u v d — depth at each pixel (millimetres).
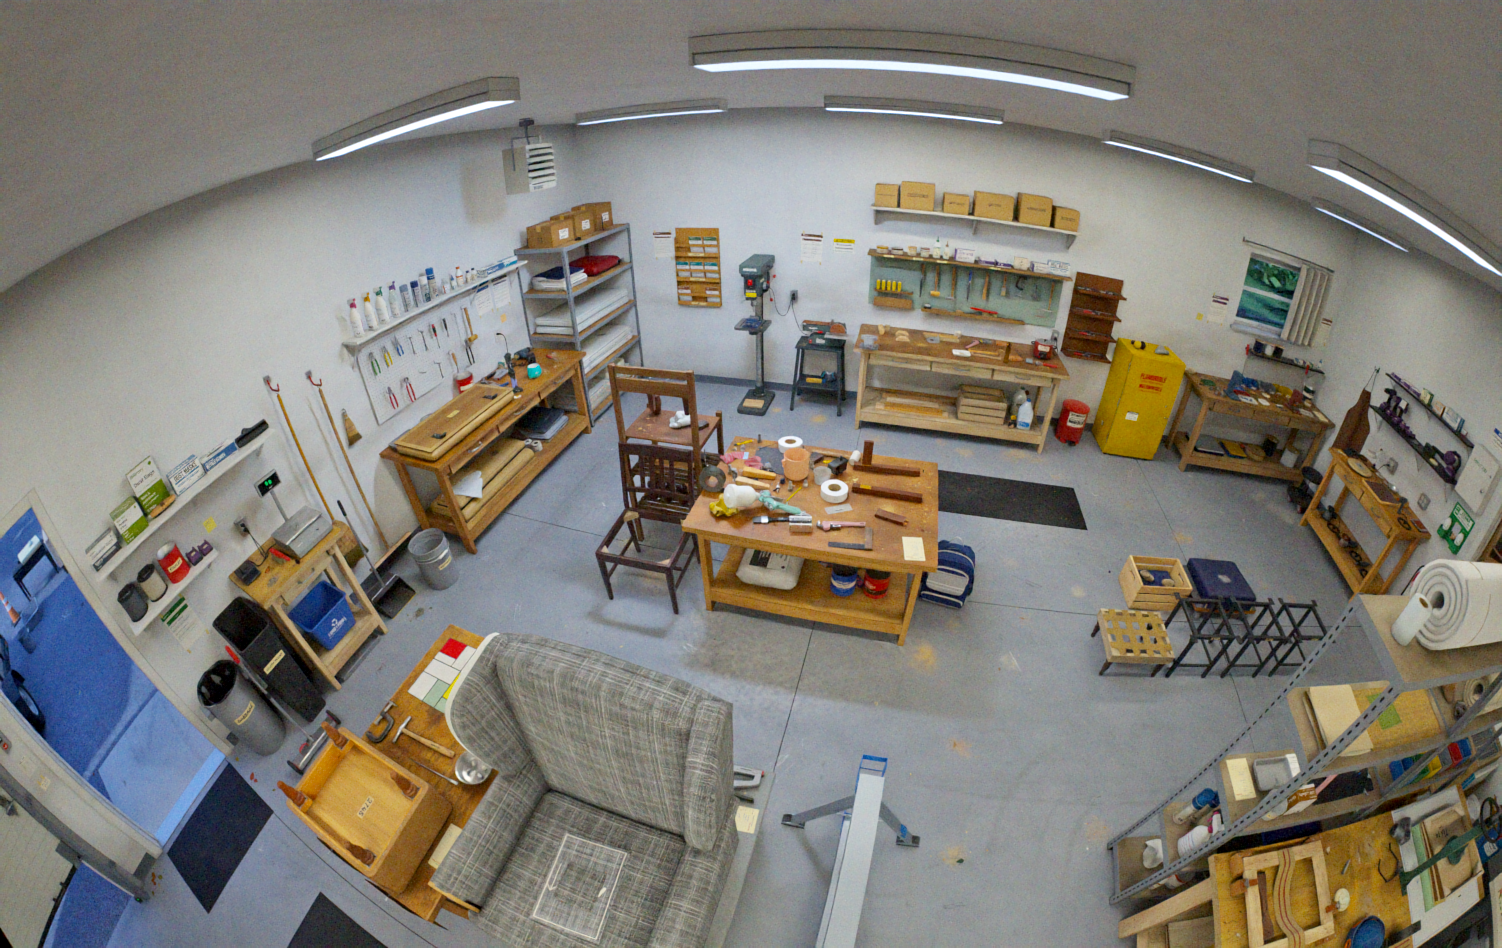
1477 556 1556
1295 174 1849
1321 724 926
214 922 959
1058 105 2185
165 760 1615
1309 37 364
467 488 3759
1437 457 2150
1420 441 2385
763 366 5618
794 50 1220
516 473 4237
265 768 1914
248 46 421
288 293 2385
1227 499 4139
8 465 644
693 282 5560
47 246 578
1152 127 2108
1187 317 4310
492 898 1120
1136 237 4115
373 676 2670
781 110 4417
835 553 2726
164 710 1913
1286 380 4193
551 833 1340
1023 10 771
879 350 4722
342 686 2557
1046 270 4396
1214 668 2626
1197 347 4417
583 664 1255
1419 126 367
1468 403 1768
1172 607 3080
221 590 2046
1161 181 3766
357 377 3060
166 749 1684
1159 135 2373
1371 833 829
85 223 716
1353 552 2996
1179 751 2204
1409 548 2324
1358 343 3292
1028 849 1932
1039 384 4522
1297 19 336
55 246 654
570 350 4858
